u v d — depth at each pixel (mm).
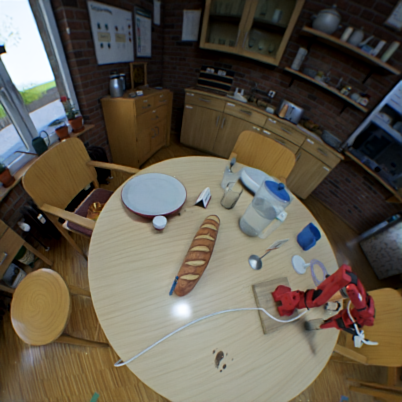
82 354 1007
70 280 1211
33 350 979
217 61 971
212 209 593
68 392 888
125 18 506
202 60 1015
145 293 464
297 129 1004
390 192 898
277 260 520
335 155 948
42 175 595
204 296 465
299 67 660
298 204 662
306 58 564
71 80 712
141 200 553
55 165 637
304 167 1304
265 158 817
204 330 429
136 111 1050
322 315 440
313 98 820
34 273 578
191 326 432
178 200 557
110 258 502
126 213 571
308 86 757
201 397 357
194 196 616
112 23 490
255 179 688
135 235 535
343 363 927
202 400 353
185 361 396
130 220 559
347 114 723
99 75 791
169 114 1515
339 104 704
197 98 1258
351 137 844
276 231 573
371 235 1333
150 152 1692
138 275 484
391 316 352
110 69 817
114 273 484
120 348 404
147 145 1559
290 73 747
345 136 895
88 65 658
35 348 987
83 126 1058
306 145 1087
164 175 602
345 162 1107
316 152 1071
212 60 980
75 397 879
